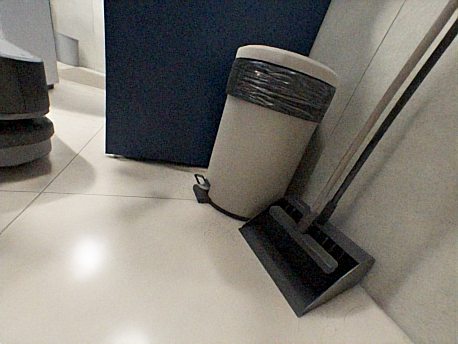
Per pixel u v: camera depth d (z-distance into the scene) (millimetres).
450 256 336
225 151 499
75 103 1034
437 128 365
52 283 280
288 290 376
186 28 535
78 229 365
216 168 533
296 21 617
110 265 322
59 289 276
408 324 376
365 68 497
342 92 547
